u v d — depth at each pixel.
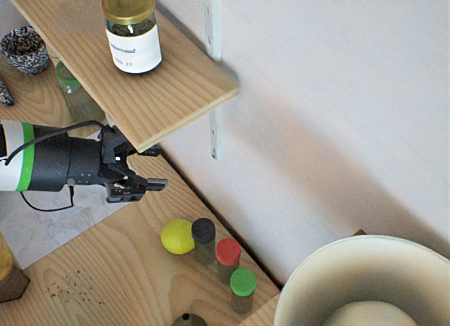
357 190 0.617
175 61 0.715
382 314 0.507
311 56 0.553
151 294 0.990
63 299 0.986
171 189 1.124
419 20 0.412
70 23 0.761
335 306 0.574
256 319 0.589
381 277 0.566
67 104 1.266
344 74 0.523
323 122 0.600
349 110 0.548
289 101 0.637
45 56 1.283
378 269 0.559
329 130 0.599
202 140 0.961
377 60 0.474
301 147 0.673
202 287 0.997
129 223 1.078
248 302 0.979
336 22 0.493
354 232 0.676
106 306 0.977
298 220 0.799
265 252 1.001
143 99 0.676
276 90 0.649
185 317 0.892
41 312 0.972
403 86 0.465
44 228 1.072
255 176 0.846
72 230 1.069
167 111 0.663
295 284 0.515
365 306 0.521
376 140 0.537
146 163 1.164
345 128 0.571
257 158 0.803
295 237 0.843
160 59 0.697
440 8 0.390
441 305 0.538
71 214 1.090
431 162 0.487
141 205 1.102
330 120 0.587
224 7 0.646
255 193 0.885
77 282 1.005
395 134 0.508
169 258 1.032
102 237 1.060
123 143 0.868
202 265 1.023
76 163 0.787
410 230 0.572
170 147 1.151
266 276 1.009
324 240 0.761
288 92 0.628
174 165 1.201
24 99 1.277
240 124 0.788
